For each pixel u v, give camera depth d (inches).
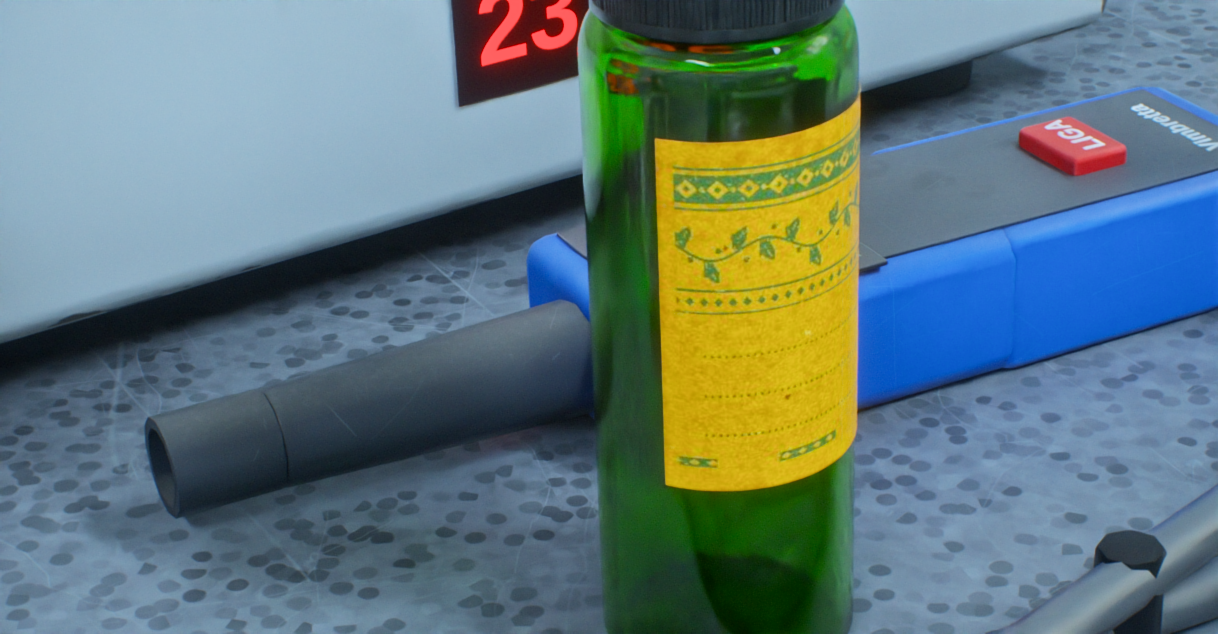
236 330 16.14
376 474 14.41
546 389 14.22
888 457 14.39
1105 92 19.34
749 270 11.29
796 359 11.60
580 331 14.33
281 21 15.10
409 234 17.40
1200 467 14.17
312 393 13.76
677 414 11.69
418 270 16.87
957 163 15.77
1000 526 13.67
